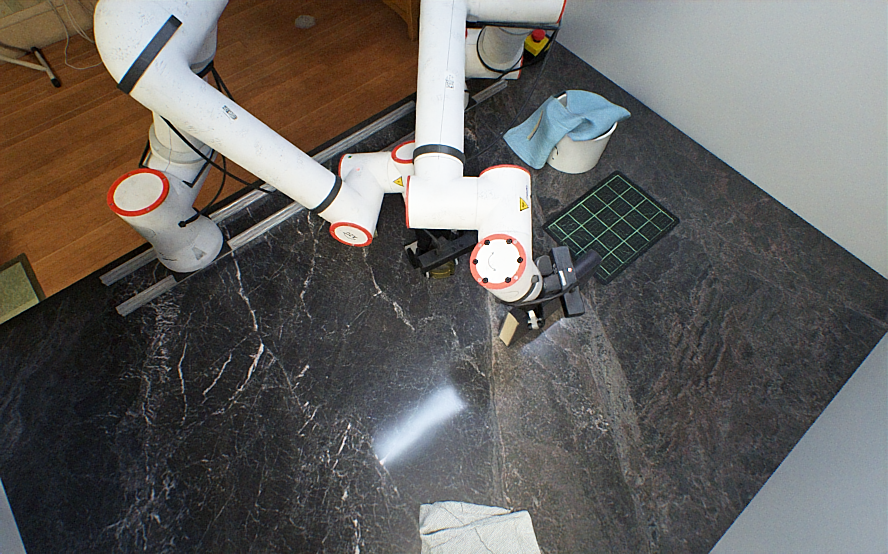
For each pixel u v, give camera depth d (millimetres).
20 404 924
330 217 783
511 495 859
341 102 2342
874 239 1050
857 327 1022
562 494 861
